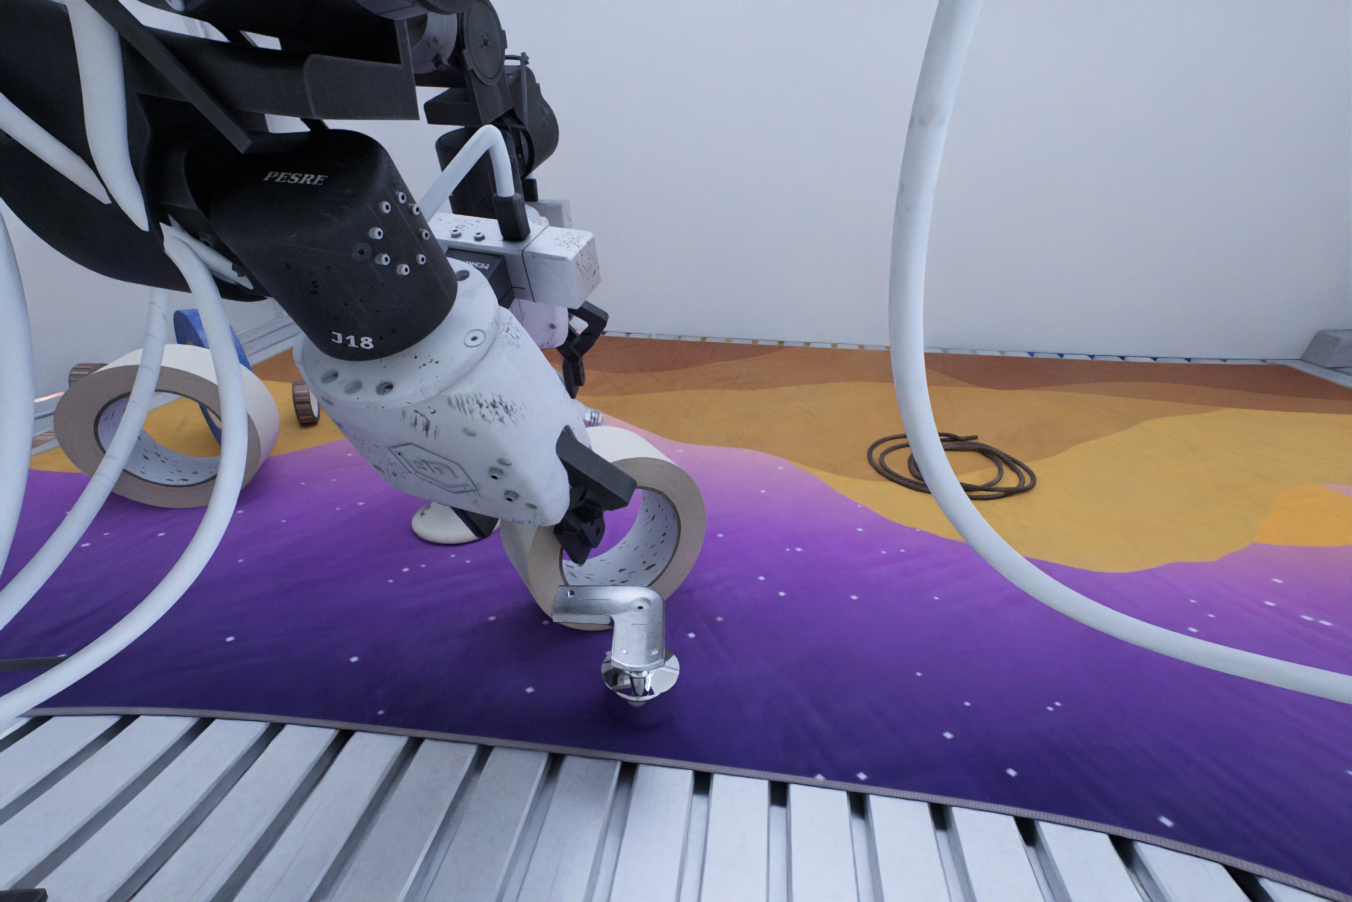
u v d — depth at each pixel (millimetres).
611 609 363
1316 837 350
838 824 333
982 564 523
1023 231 926
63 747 377
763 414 775
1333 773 380
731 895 303
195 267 229
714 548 534
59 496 593
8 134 233
